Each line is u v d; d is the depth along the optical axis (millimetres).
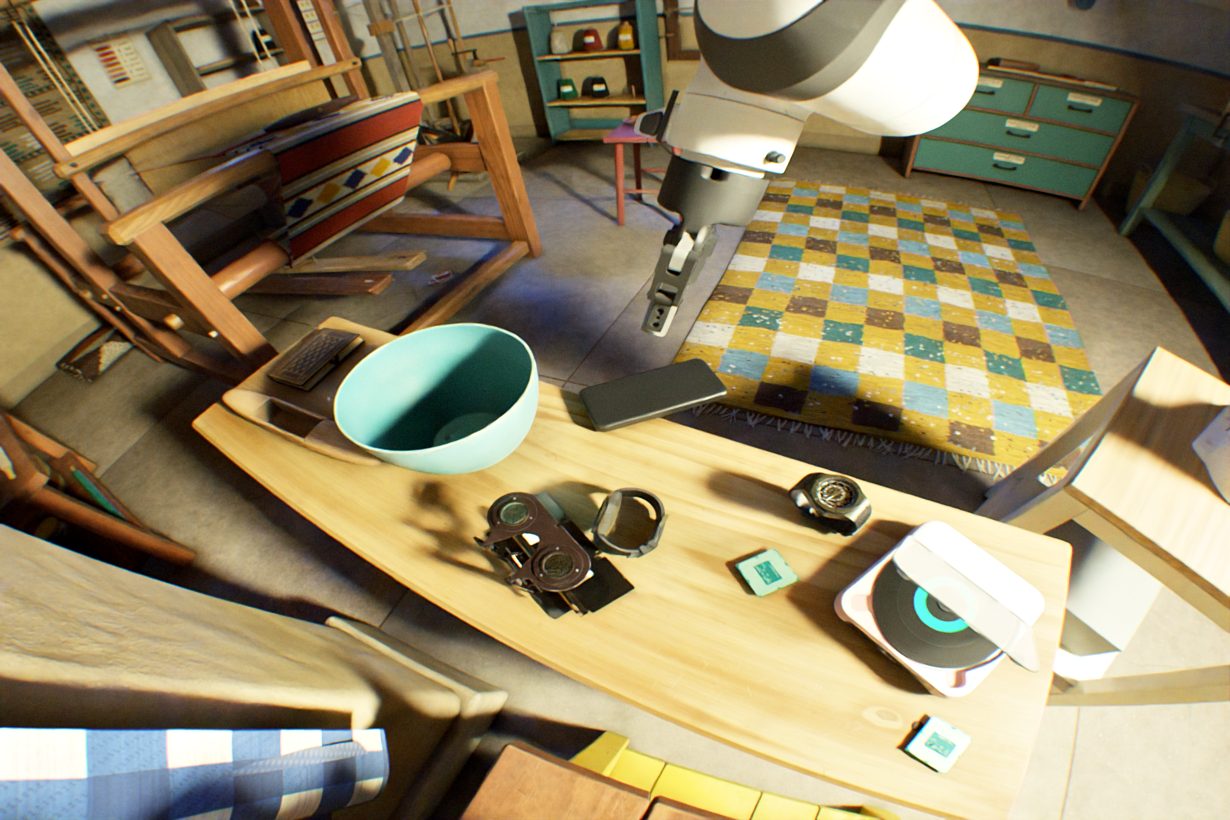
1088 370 1132
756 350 1318
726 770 615
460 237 2053
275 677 335
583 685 748
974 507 907
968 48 186
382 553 414
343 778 264
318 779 240
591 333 1449
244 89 990
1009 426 1036
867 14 133
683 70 2472
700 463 458
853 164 2378
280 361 650
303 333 1638
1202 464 364
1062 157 1727
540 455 483
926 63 171
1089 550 582
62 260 1168
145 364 1654
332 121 880
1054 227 1768
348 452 472
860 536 383
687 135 293
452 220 1800
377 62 2735
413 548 416
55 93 1271
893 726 266
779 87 178
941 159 2031
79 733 118
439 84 1121
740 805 503
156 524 1060
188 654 279
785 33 149
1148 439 400
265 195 1640
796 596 353
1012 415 1058
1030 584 324
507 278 1736
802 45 151
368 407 447
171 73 1667
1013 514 489
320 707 342
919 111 209
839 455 1050
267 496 1109
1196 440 382
